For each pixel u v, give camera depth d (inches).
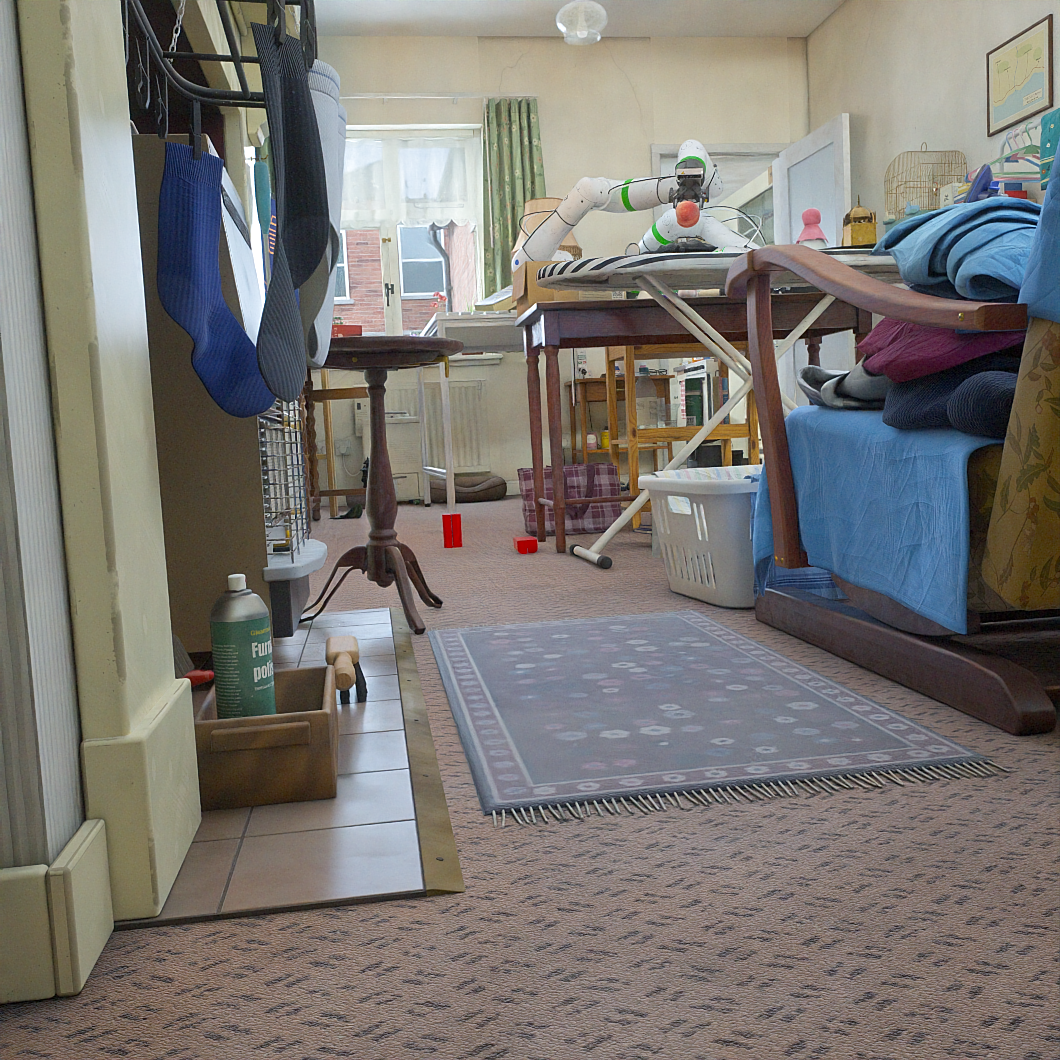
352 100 241.39
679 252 104.76
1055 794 36.91
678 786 39.08
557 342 119.04
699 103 253.09
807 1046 22.74
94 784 29.69
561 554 119.90
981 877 30.60
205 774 38.95
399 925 29.47
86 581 29.55
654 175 252.26
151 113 71.92
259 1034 24.32
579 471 142.47
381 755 44.99
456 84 244.50
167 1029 24.74
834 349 237.38
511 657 63.67
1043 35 168.49
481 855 34.14
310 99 39.30
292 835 36.19
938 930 27.57
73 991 26.34
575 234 251.12
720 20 242.49
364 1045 23.66
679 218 142.80
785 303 123.11
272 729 38.69
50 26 28.35
